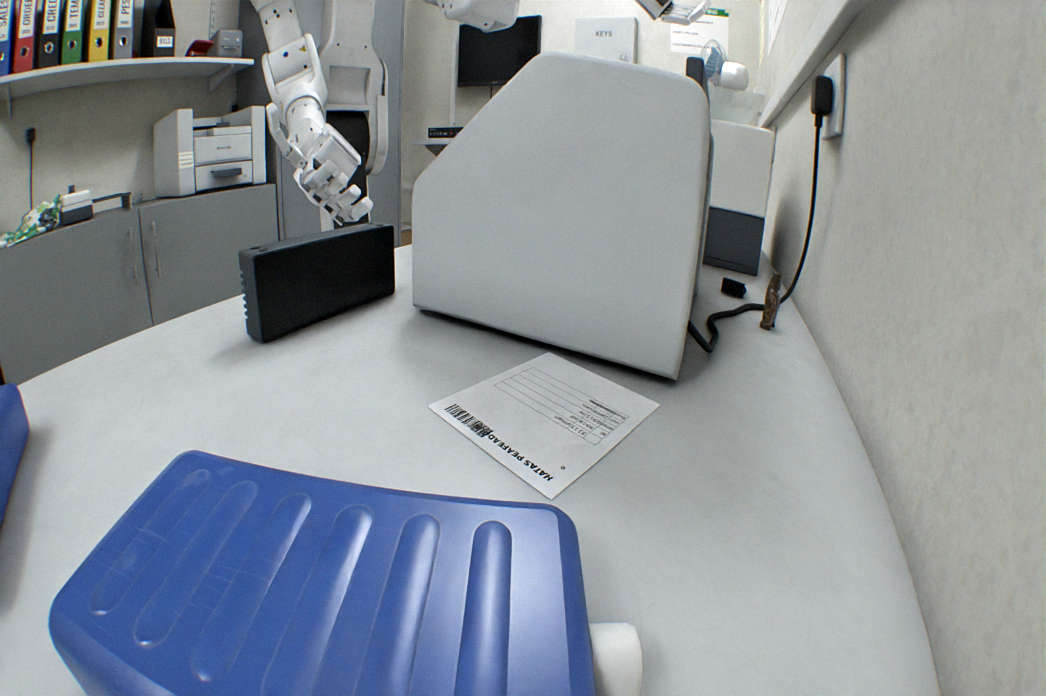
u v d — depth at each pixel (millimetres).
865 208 285
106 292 1009
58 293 843
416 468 199
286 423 220
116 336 1065
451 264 348
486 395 264
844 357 309
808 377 307
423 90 2538
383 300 417
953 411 127
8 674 52
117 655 61
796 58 541
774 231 842
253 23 1504
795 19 626
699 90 224
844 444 219
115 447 173
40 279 775
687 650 118
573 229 288
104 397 212
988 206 104
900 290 207
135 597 76
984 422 100
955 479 115
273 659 76
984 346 106
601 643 95
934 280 160
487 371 294
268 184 1569
